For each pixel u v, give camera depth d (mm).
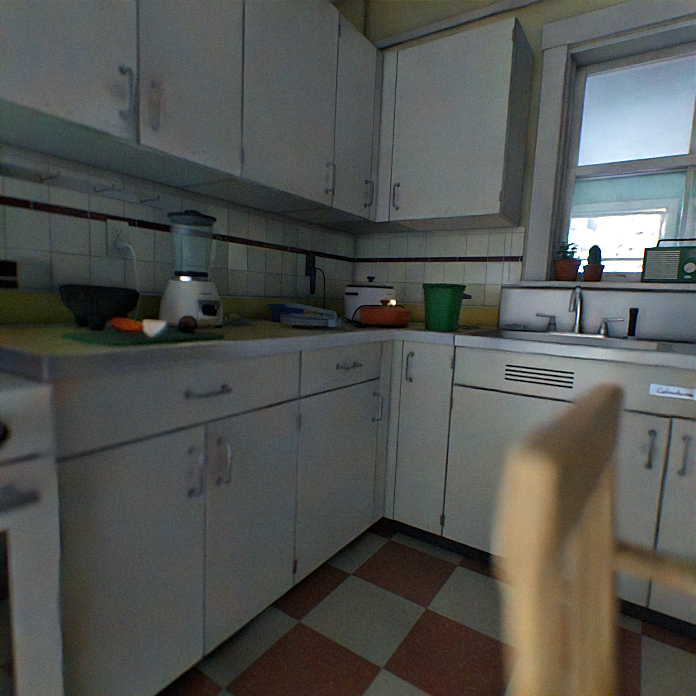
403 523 1976
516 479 274
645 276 1821
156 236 1558
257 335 1286
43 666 751
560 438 303
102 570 893
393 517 1908
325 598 1538
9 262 988
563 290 1993
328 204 1829
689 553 1336
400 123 2045
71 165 1311
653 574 506
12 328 1181
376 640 1360
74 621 856
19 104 928
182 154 1251
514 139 1895
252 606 1278
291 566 1413
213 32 1296
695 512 1321
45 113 969
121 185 1439
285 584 1396
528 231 2082
